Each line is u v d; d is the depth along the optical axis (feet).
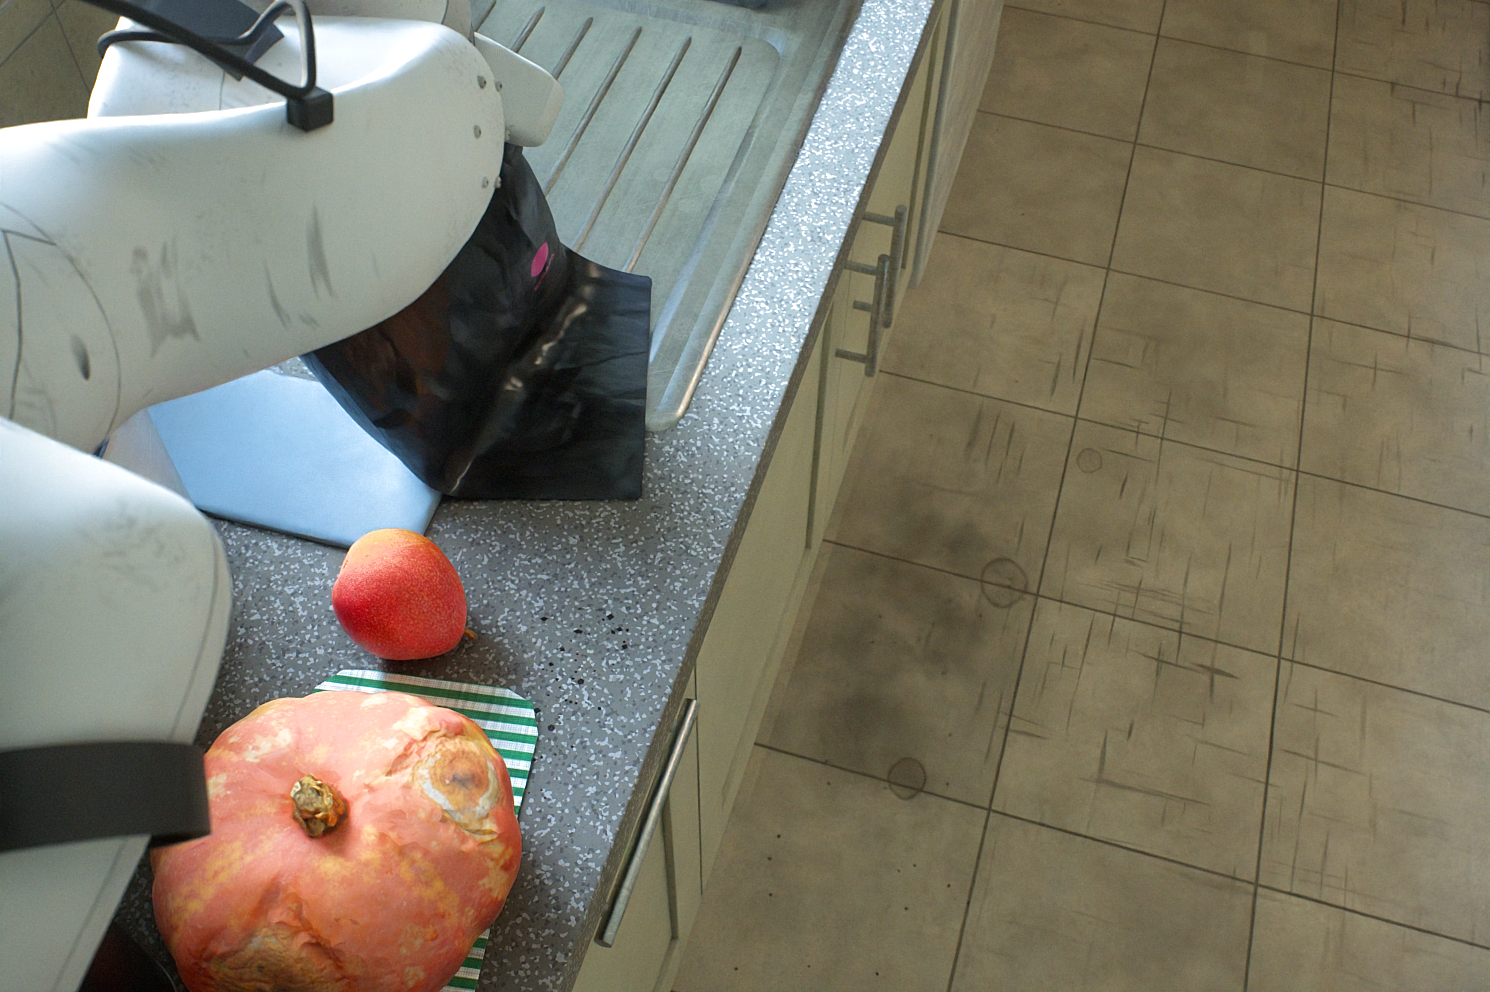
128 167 1.215
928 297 7.558
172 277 1.233
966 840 5.766
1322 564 6.584
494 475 3.079
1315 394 7.197
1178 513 6.745
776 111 3.810
